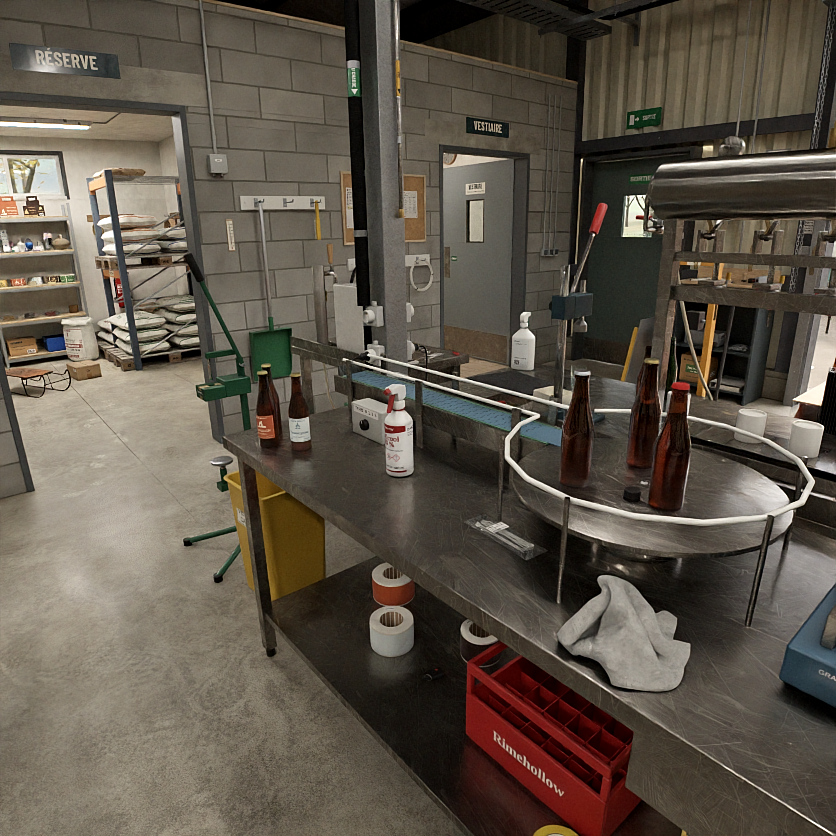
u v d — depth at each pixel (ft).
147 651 6.822
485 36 21.359
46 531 9.665
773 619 2.973
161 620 7.383
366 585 6.967
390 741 4.797
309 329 14.403
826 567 3.405
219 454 12.949
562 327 5.666
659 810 2.518
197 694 6.167
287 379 14.341
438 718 5.021
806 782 2.066
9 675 6.417
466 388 7.451
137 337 20.787
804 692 2.481
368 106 6.375
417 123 14.975
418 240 15.838
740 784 2.117
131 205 24.797
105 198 24.084
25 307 23.161
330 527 9.674
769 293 4.431
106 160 23.754
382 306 6.968
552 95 17.913
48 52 9.698
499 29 20.828
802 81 14.137
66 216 22.178
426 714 5.067
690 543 2.951
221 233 12.447
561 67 19.366
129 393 18.116
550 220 19.132
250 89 12.084
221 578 8.204
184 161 11.631
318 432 5.957
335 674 5.558
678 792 2.415
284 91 12.558
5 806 4.861
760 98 14.873
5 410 10.619
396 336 7.152
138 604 7.711
